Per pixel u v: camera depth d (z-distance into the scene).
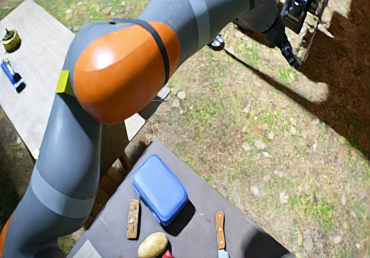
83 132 0.459
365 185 2.022
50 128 0.436
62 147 0.422
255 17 0.628
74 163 0.424
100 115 0.397
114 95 0.375
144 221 0.956
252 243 0.935
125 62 0.372
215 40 2.700
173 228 0.950
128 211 0.970
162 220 0.899
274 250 0.924
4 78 0.930
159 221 0.913
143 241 0.920
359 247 1.752
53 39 1.047
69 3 3.025
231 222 0.972
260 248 0.927
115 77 0.368
